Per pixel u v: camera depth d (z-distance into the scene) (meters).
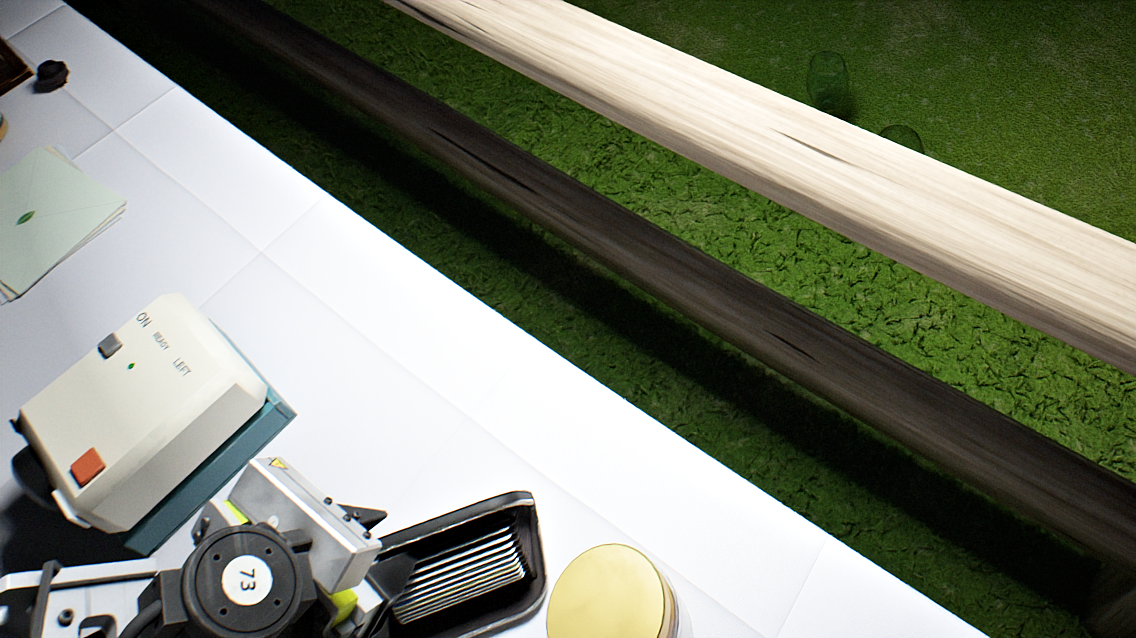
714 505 0.598
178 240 0.783
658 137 0.850
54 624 0.346
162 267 0.762
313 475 0.623
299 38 1.535
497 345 0.695
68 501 0.532
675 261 1.173
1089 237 0.686
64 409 0.572
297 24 1.554
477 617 0.550
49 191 0.824
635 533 0.586
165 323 0.619
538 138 1.789
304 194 0.817
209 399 0.582
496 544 0.549
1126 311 0.644
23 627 0.359
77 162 0.858
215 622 0.352
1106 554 0.925
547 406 0.656
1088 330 0.666
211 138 0.875
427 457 0.630
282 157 1.786
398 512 0.602
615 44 0.884
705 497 0.602
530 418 0.650
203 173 0.841
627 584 0.463
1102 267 0.668
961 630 0.534
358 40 2.039
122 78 0.948
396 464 0.627
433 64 1.947
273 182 0.829
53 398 0.578
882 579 0.558
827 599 0.551
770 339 1.093
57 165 0.849
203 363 0.594
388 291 0.736
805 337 1.085
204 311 0.727
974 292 0.711
